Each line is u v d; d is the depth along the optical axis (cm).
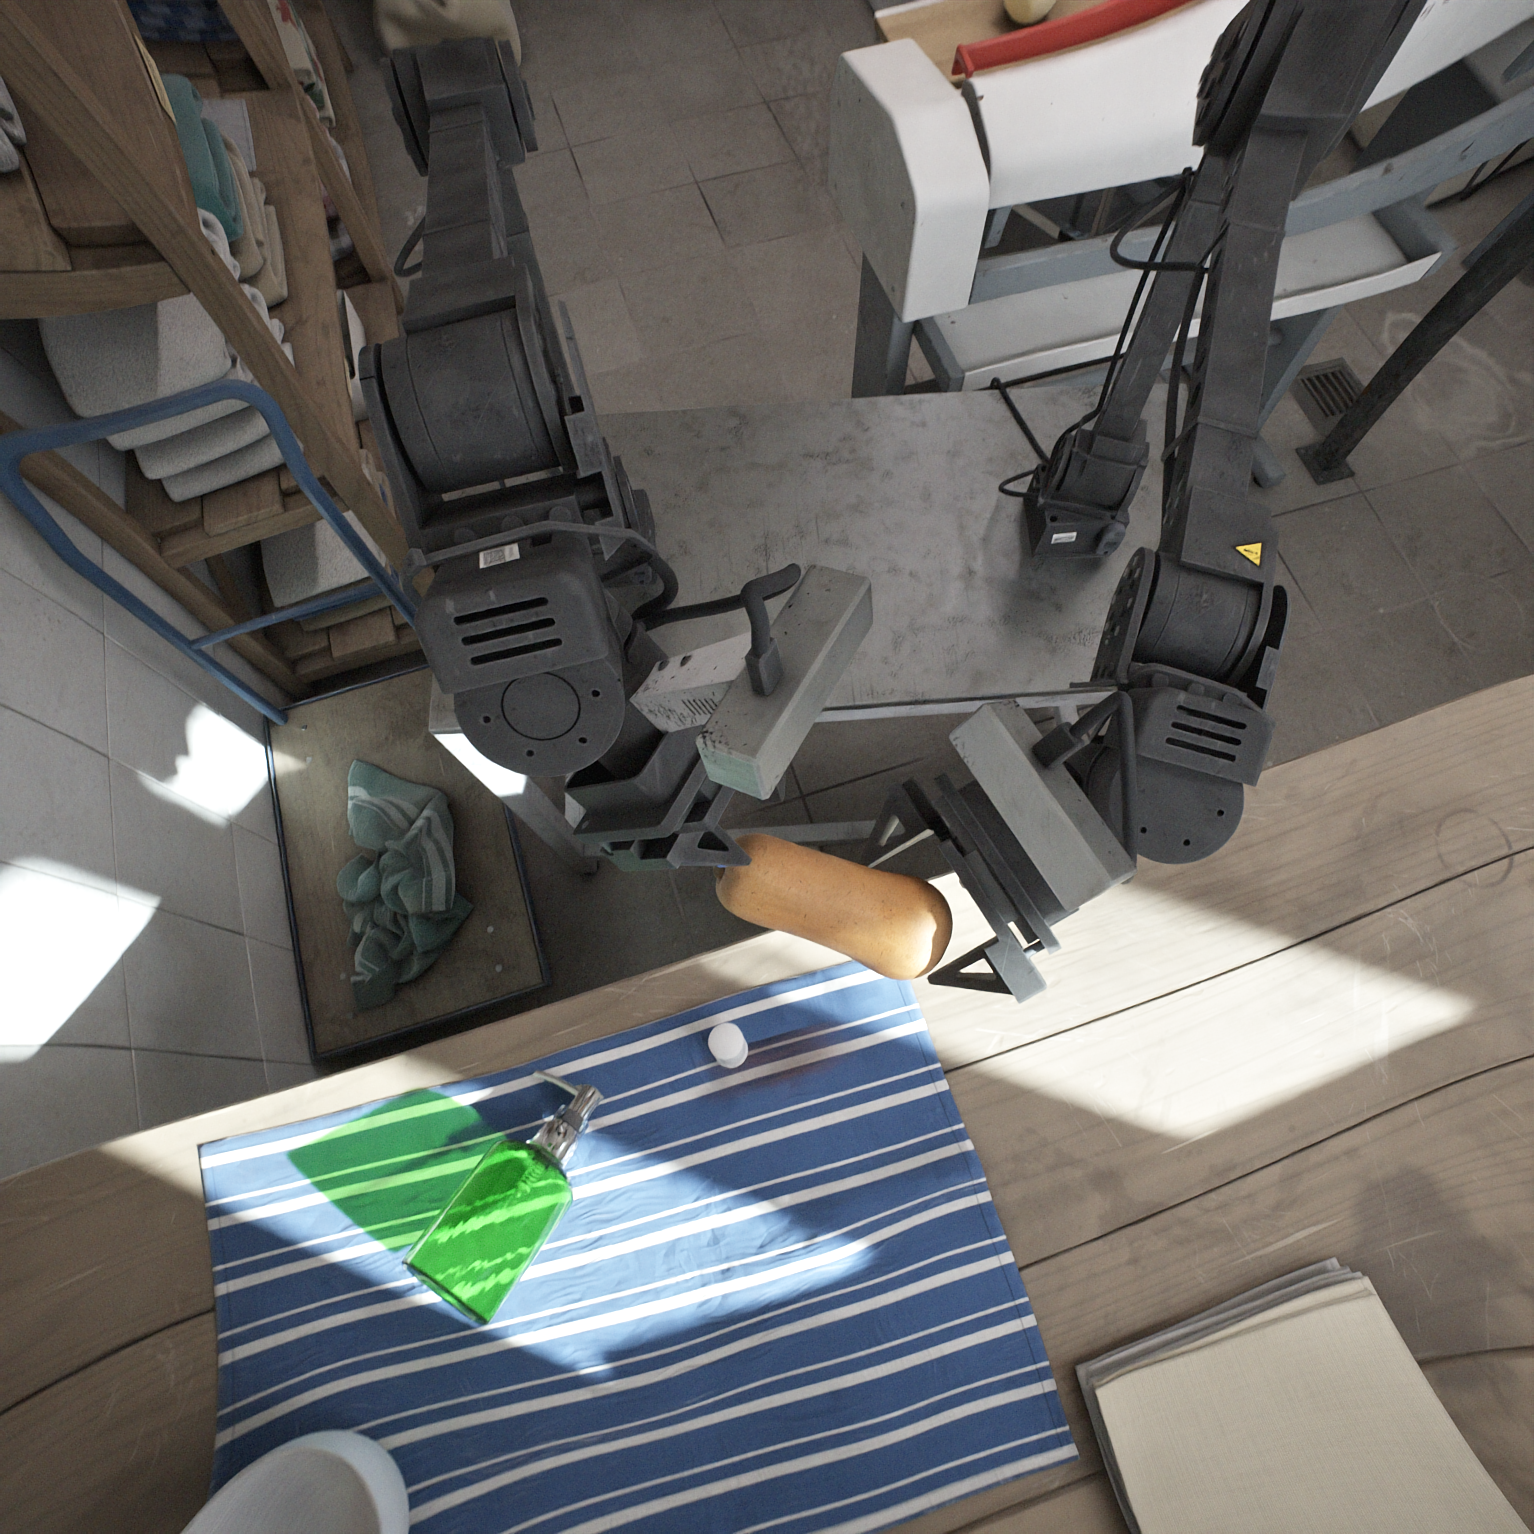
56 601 112.3
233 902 136.0
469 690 29.2
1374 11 50.1
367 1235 67.8
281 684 175.6
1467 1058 70.5
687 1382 63.4
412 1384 64.1
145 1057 103.2
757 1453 62.2
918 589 104.3
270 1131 70.5
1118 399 82.7
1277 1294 63.6
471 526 30.7
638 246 226.5
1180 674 38.9
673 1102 71.0
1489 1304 64.8
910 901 45.7
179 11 168.4
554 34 260.8
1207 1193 67.8
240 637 158.1
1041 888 43.5
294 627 176.1
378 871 147.8
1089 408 112.8
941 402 113.5
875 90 101.9
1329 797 78.6
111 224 93.6
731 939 165.0
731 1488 61.4
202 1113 71.3
